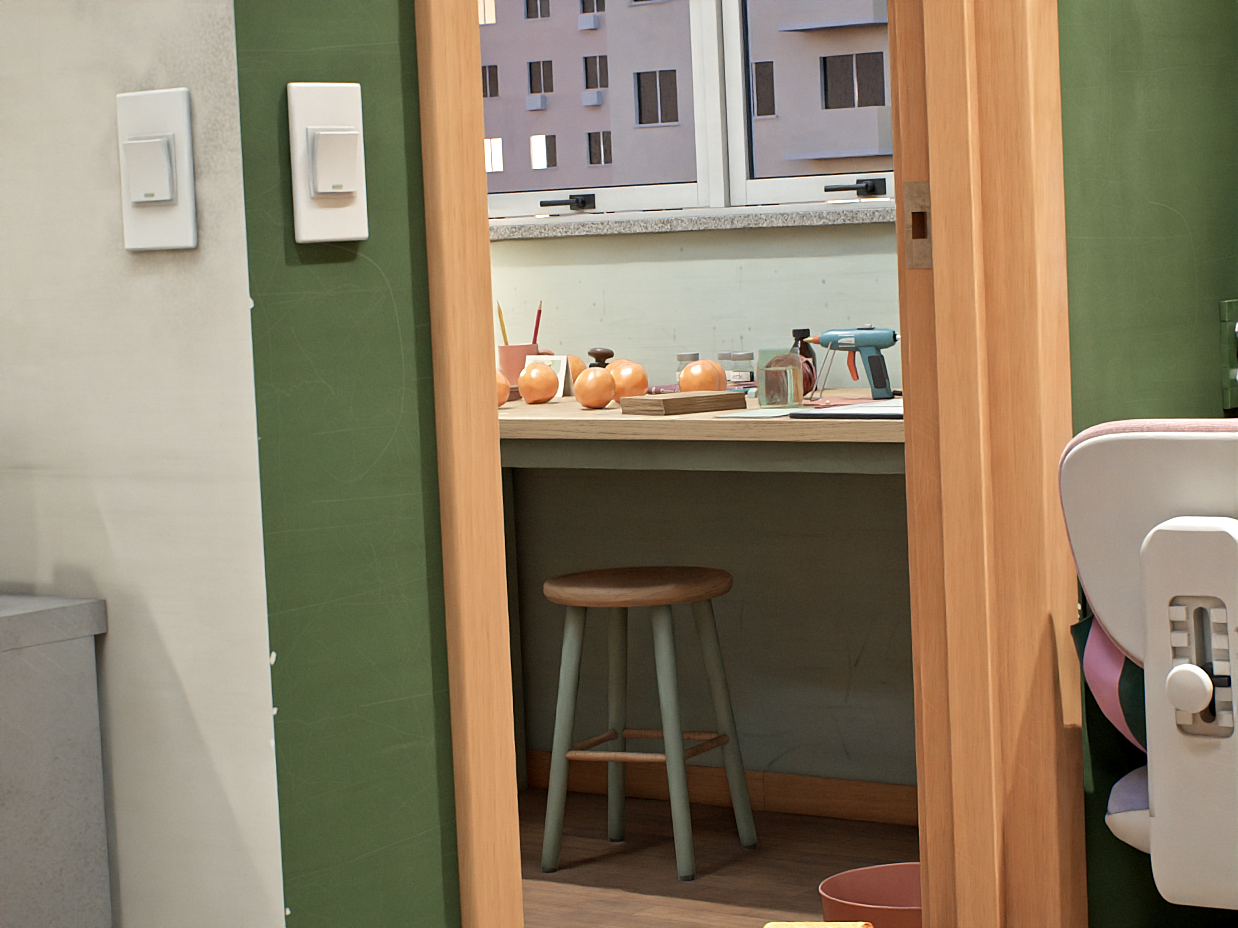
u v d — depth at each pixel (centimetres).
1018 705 305.9
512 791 237.2
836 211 509.1
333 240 221.6
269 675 218.0
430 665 231.6
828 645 522.1
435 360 231.1
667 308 536.8
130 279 223.2
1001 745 307.6
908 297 309.1
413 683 230.1
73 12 224.3
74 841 225.8
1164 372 324.0
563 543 556.8
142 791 227.7
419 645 230.6
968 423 304.6
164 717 225.4
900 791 514.3
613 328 544.8
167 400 221.9
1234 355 335.0
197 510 221.1
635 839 513.5
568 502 555.2
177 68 218.1
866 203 517.6
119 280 223.9
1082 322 309.9
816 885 471.7
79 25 224.1
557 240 550.9
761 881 476.4
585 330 548.9
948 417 306.0
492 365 234.5
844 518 517.6
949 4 301.3
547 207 563.3
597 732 556.1
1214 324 333.1
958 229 303.2
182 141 217.4
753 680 532.8
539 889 478.0
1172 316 325.3
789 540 525.2
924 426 309.4
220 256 217.1
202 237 218.1
